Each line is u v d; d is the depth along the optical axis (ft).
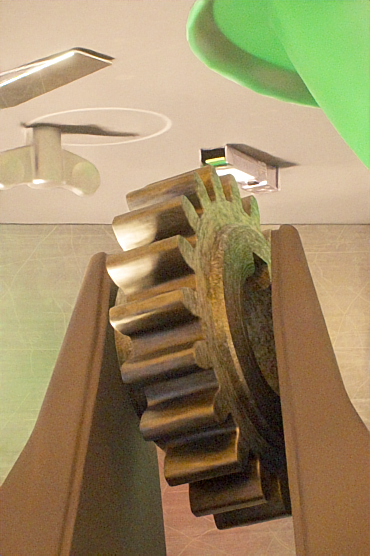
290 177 2.254
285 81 1.617
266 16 1.408
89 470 0.503
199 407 0.499
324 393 0.491
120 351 0.540
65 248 2.527
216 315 0.519
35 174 1.834
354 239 2.707
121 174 2.159
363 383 2.670
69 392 0.521
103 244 2.550
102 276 0.560
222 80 1.681
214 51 1.477
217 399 0.502
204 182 0.559
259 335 0.587
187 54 1.571
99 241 2.549
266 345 0.585
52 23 1.439
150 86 1.689
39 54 1.539
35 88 1.607
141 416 0.542
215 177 0.562
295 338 0.512
